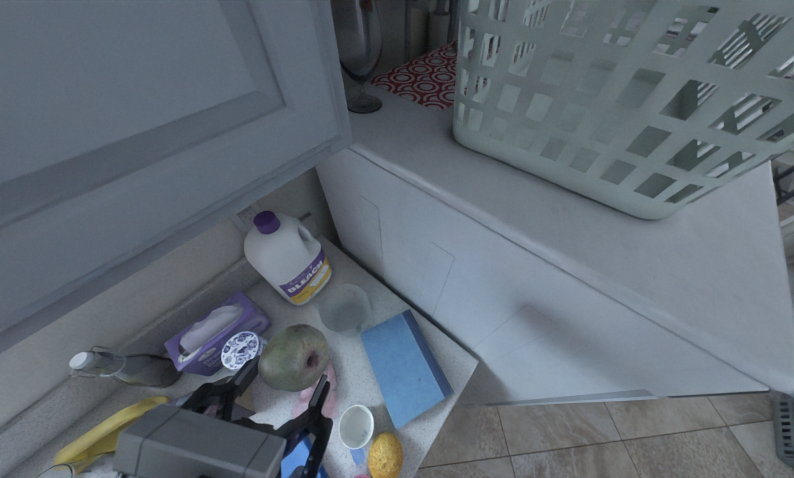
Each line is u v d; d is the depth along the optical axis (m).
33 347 0.415
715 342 0.222
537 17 0.506
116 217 0.165
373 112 0.448
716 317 0.233
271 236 0.492
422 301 0.638
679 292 0.247
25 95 0.117
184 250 0.525
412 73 0.551
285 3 0.175
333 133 0.270
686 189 0.304
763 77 0.176
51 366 0.449
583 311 0.299
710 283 0.254
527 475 1.151
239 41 0.170
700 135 0.216
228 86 0.176
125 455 0.138
